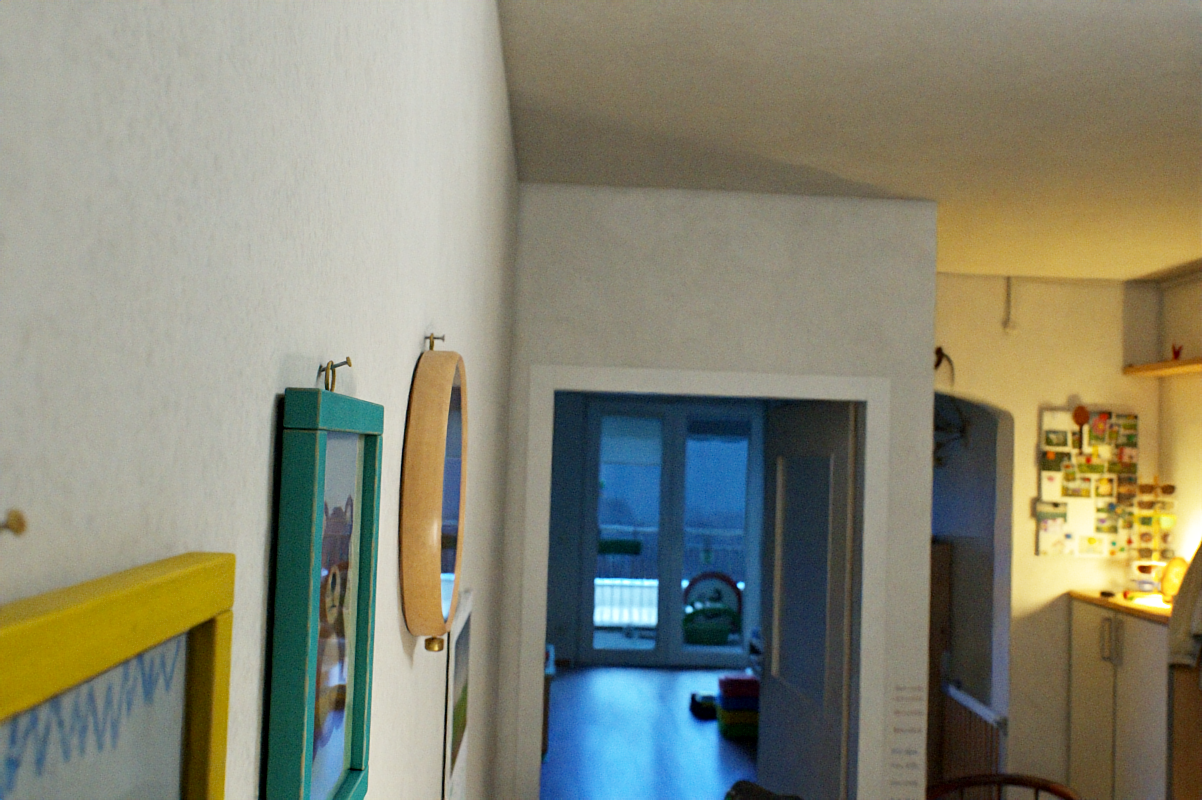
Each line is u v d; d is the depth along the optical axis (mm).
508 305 2748
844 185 3003
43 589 254
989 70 2086
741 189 3089
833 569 3365
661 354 3090
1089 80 2120
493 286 2055
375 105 684
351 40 599
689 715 7469
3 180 229
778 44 1993
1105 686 4005
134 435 307
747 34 1951
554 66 2147
